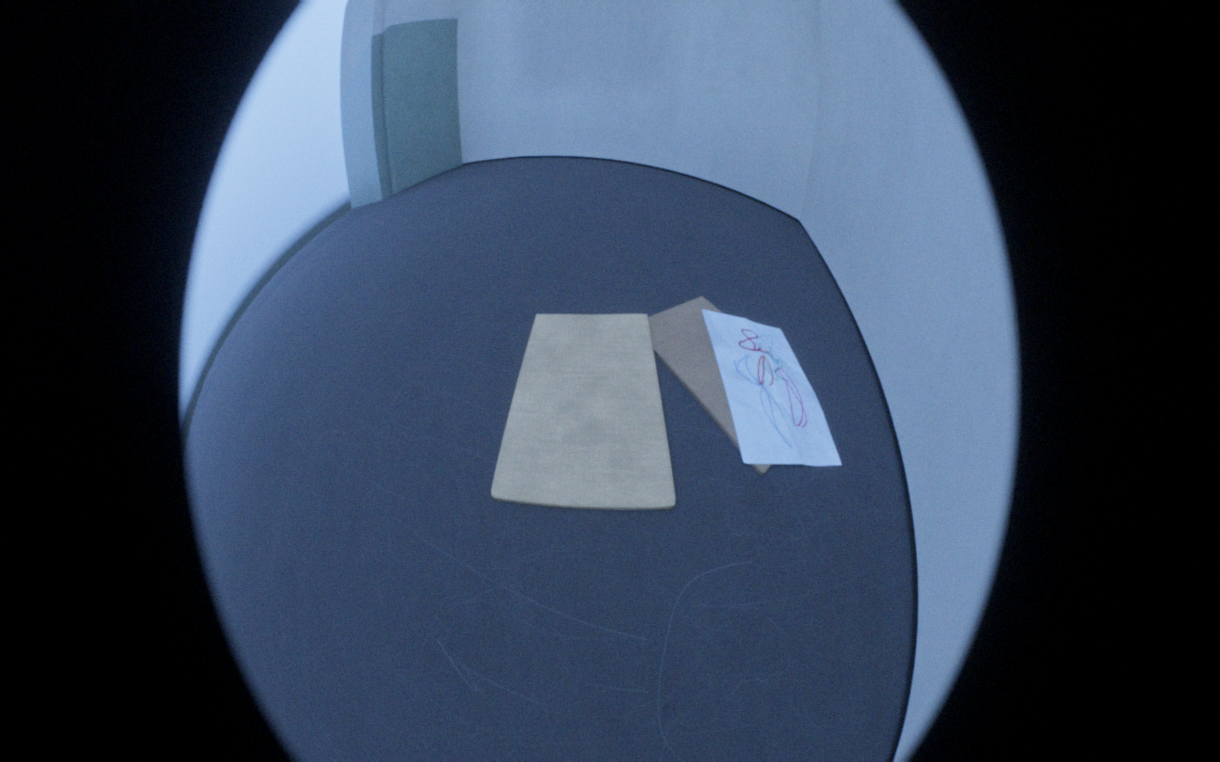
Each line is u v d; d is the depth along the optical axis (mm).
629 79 1176
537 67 1341
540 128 1613
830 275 613
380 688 88
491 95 1601
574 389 266
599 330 326
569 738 100
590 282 411
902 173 179
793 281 507
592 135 1485
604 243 520
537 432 233
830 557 156
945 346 115
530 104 1532
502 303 370
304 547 124
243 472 120
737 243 610
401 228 737
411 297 396
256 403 210
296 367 281
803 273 559
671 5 792
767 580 156
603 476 210
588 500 197
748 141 1050
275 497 136
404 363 289
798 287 490
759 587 154
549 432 234
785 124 879
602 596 158
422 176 1797
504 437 228
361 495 177
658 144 1327
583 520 191
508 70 1424
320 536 139
